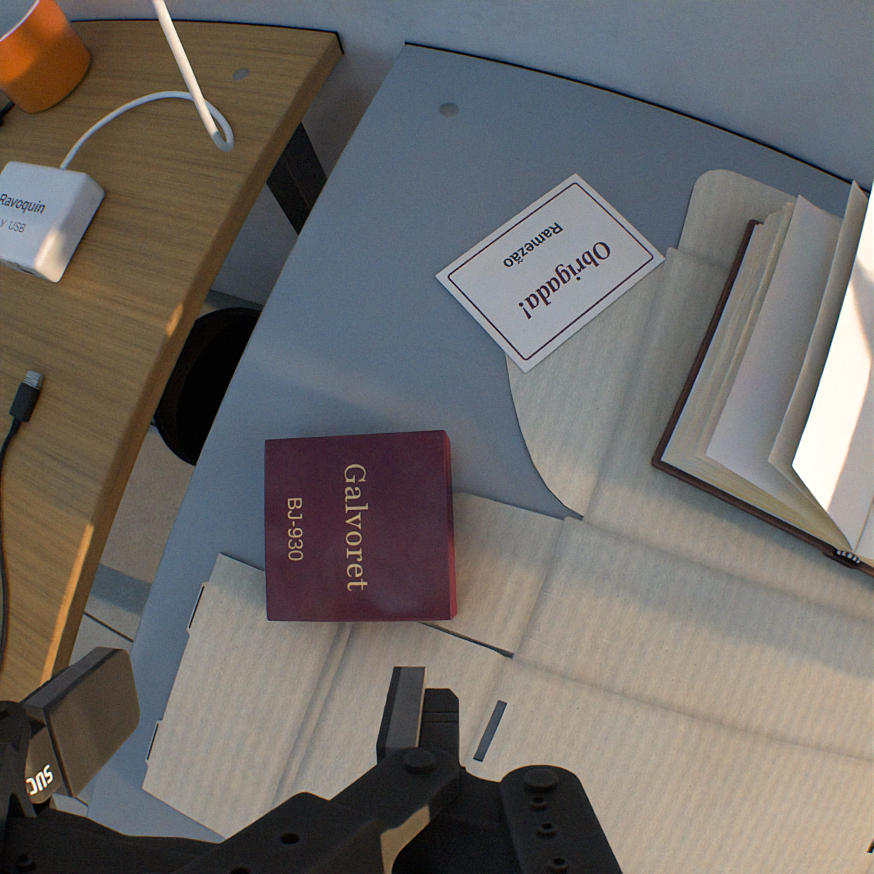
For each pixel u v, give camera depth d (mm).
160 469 1186
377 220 360
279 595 296
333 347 348
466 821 88
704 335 329
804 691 289
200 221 371
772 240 301
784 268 284
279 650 317
